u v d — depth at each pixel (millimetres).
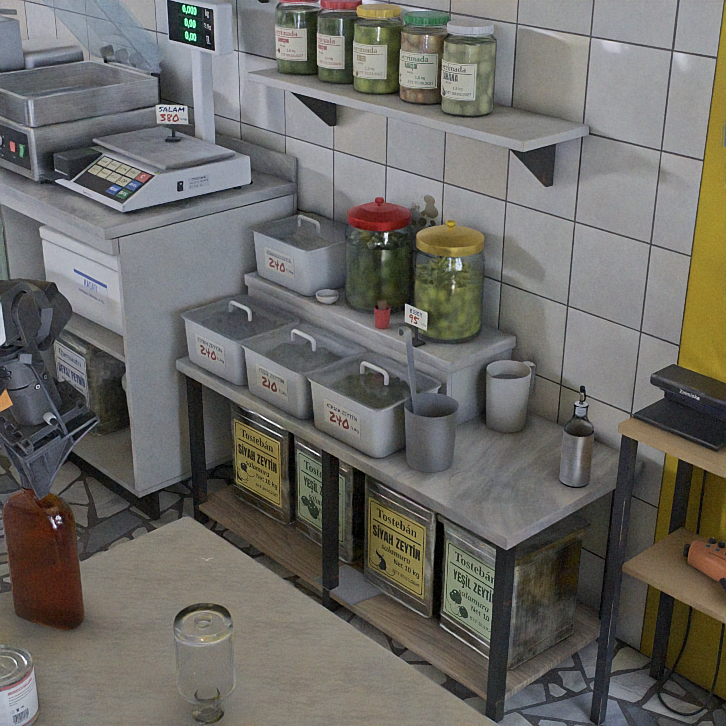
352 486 3011
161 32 3639
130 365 3166
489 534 2475
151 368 3217
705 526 2659
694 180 2430
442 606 2851
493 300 2936
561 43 2575
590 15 2501
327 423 2810
